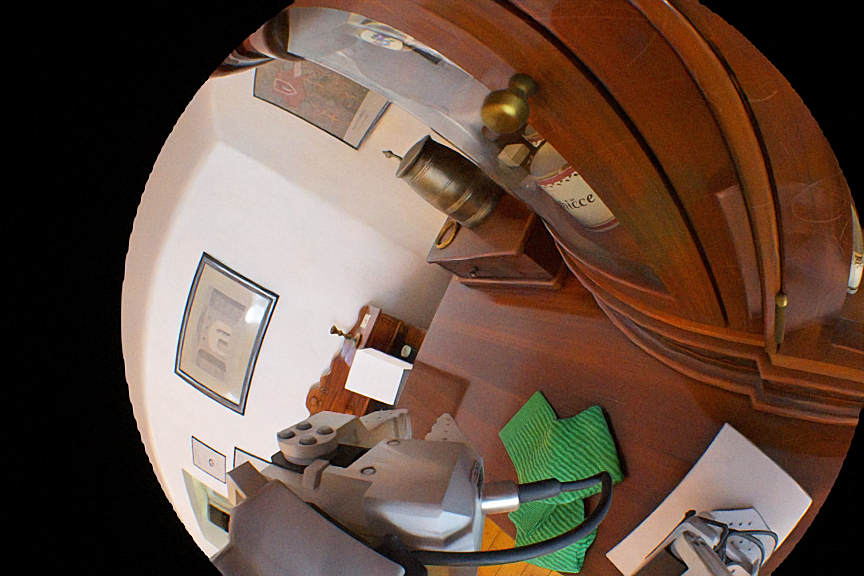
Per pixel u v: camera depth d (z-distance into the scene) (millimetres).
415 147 434
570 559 258
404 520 58
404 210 1262
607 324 389
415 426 613
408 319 1883
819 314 77
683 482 221
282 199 1328
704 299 161
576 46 57
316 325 1551
